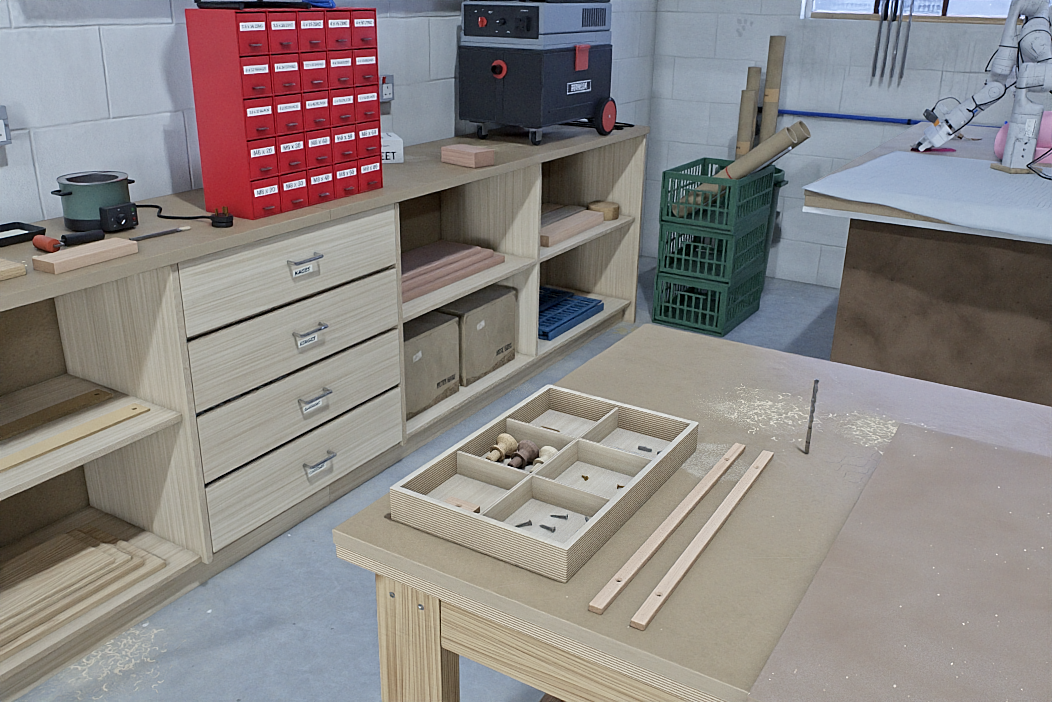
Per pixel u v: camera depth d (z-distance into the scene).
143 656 2.144
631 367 1.446
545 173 4.302
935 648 0.820
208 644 2.188
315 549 2.564
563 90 3.448
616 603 0.889
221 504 2.334
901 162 3.237
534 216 3.445
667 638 0.842
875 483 1.096
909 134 3.916
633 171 4.109
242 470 2.374
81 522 2.473
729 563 0.954
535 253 3.492
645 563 0.949
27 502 2.392
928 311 2.847
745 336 4.203
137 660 2.131
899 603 0.880
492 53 3.389
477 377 3.404
